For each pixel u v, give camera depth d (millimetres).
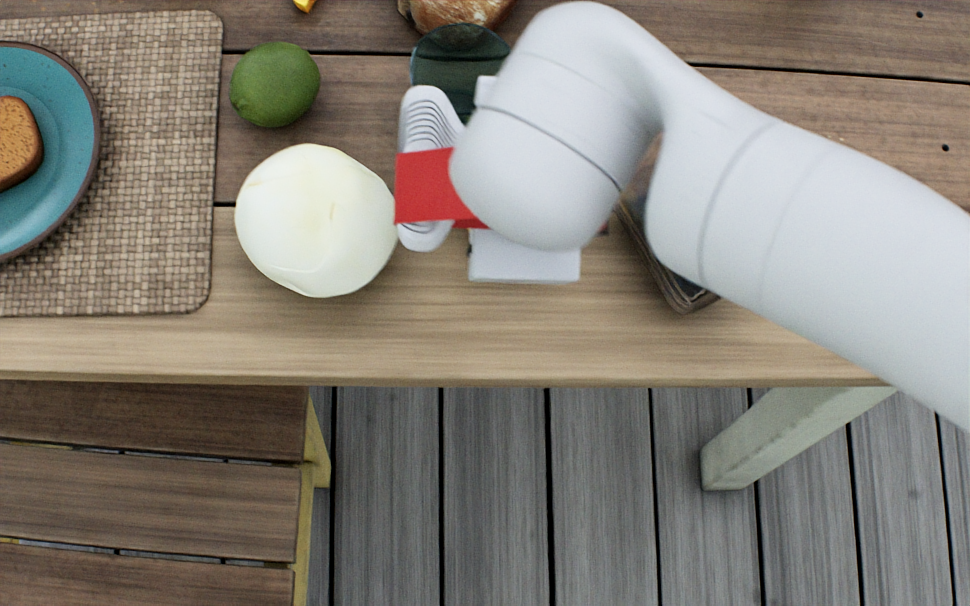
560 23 457
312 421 1213
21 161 821
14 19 883
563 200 450
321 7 916
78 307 811
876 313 369
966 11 983
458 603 1491
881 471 1607
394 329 834
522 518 1537
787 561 1551
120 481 1057
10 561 1020
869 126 931
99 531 1039
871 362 382
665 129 428
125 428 1074
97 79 872
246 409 1093
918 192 379
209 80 881
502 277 664
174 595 1028
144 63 880
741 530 1560
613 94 449
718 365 849
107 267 823
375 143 881
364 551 1501
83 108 847
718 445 1488
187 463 1070
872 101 939
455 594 1495
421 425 1565
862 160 396
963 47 969
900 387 380
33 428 1064
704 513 1563
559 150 446
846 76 945
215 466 1072
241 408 1093
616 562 1529
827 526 1573
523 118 450
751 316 864
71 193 824
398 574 1496
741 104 428
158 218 839
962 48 969
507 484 1550
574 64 449
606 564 1527
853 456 1611
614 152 456
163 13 897
